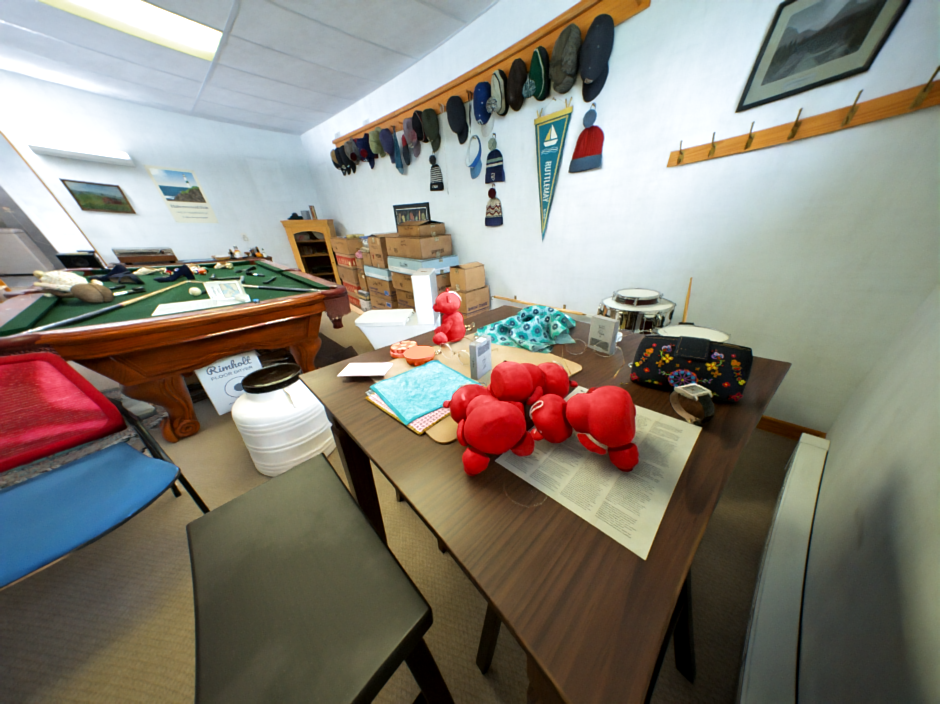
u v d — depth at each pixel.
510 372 0.532
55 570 1.376
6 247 7.403
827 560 0.877
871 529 0.714
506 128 2.309
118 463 1.181
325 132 4.331
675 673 0.951
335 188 4.700
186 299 2.131
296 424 1.556
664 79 1.638
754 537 1.273
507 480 0.453
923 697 0.450
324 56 2.648
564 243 2.248
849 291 1.452
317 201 5.318
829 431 1.611
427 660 0.536
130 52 2.856
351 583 0.498
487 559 0.357
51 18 2.575
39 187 6.340
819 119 1.370
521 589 0.331
